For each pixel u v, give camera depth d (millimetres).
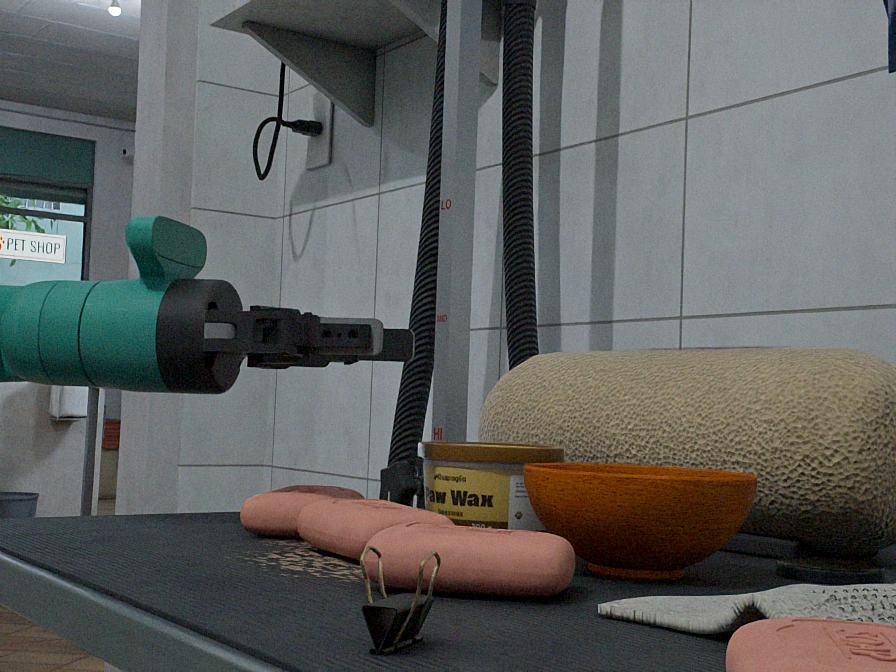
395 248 1693
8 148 9861
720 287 1187
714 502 603
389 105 1732
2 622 3895
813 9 1121
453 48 1087
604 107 1347
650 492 595
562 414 871
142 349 776
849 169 1075
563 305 1381
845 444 713
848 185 1074
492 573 535
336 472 1787
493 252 1500
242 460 1966
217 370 787
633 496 596
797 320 1109
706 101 1221
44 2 7349
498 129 1509
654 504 596
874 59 1063
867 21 1072
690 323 1217
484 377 1498
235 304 816
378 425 1698
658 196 1267
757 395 756
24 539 719
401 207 1687
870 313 1047
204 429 1933
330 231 1853
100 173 10206
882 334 1036
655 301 1259
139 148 2006
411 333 827
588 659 423
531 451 758
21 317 794
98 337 782
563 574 537
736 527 626
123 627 509
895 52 999
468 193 1079
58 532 759
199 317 771
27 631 3755
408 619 422
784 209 1130
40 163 9991
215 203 1957
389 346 829
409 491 1022
